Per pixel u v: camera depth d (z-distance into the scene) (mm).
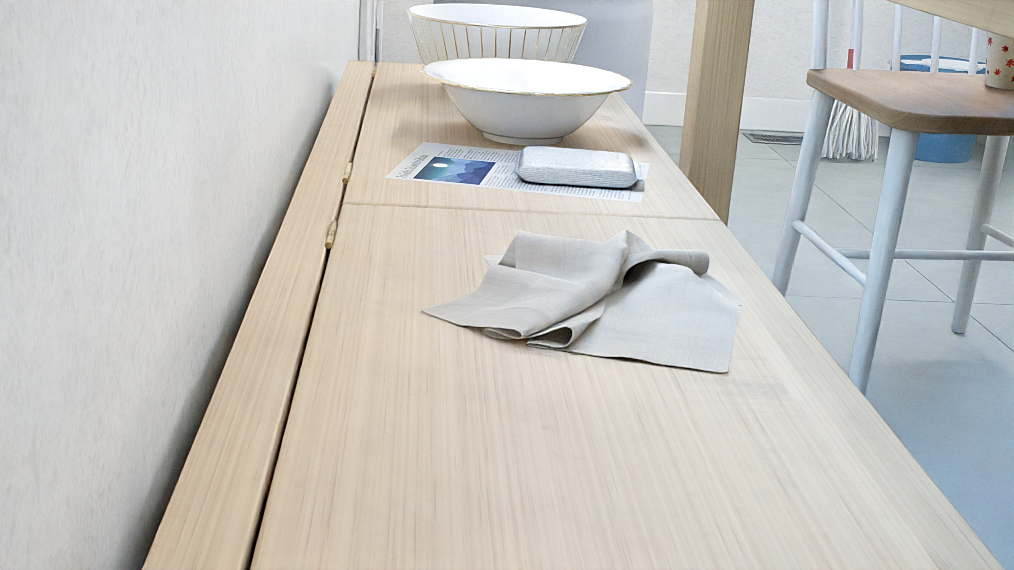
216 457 614
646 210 1116
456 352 765
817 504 606
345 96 1554
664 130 3830
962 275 2188
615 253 874
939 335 2206
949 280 2524
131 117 555
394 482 601
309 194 1098
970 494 1628
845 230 2843
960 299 2202
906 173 1713
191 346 732
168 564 520
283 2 1140
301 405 678
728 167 1805
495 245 985
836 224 2889
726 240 1040
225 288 856
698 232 1058
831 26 3844
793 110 3906
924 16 3850
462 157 1271
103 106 505
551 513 581
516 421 675
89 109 484
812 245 2708
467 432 658
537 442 652
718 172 1806
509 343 785
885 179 1727
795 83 3893
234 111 864
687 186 1213
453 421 670
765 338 822
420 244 975
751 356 789
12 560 411
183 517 557
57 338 453
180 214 680
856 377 1789
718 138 1790
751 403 718
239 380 705
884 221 1732
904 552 567
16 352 406
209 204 775
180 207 680
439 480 605
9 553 407
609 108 1588
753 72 3875
